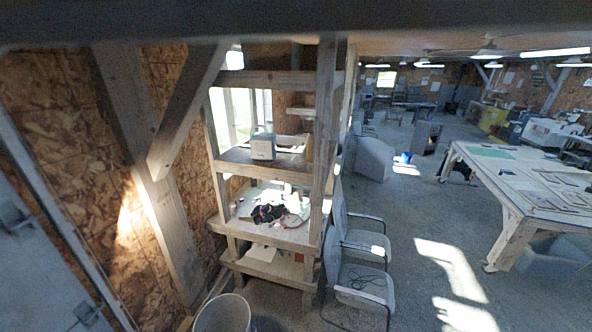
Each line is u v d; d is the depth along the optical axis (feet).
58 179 2.857
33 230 2.569
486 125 26.212
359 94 39.096
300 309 6.934
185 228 5.041
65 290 2.961
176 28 1.169
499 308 7.009
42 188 2.448
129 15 1.218
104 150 3.342
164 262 4.808
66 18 1.355
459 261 8.700
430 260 8.735
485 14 0.792
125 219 3.812
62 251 3.002
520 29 0.731
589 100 16.820
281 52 3.743
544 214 6.642
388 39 7.902
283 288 7.588
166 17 1.158
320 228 4.945
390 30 0.837
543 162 10.335
